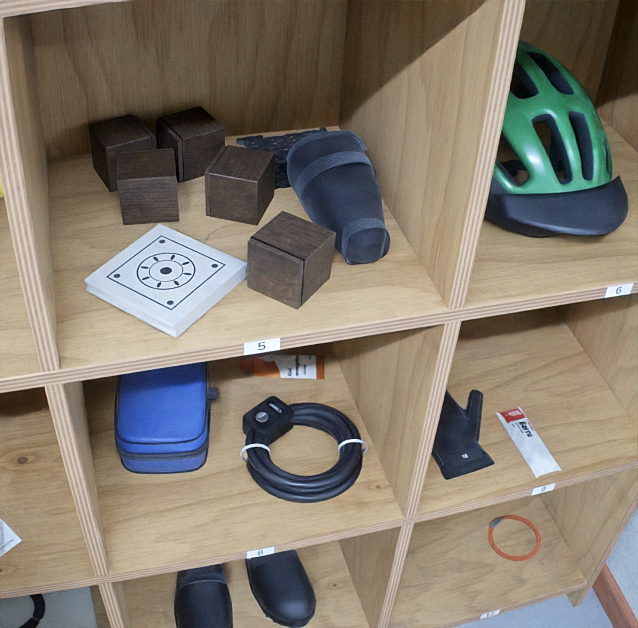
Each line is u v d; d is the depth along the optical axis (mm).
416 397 970
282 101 1054
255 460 1094
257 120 1062
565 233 869
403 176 905
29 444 1126
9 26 583
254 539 1043
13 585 961
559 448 1181
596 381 1285
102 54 940
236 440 1159
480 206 764
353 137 931
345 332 822
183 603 1288
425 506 1096
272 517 1069
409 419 1005
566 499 1457
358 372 1183
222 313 819
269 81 1030
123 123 961
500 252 919
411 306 843
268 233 815
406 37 833
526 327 1367
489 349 1324
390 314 832
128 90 982
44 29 896
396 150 913
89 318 802
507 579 1417
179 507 1070
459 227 787
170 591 1362
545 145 1104
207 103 1026
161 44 955
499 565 1438
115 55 946
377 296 851
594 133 903
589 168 903
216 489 1096
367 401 1162
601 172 903
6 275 842
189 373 1150
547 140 1115
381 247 860
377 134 963
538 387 1268
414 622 1348
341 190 875
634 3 1048
